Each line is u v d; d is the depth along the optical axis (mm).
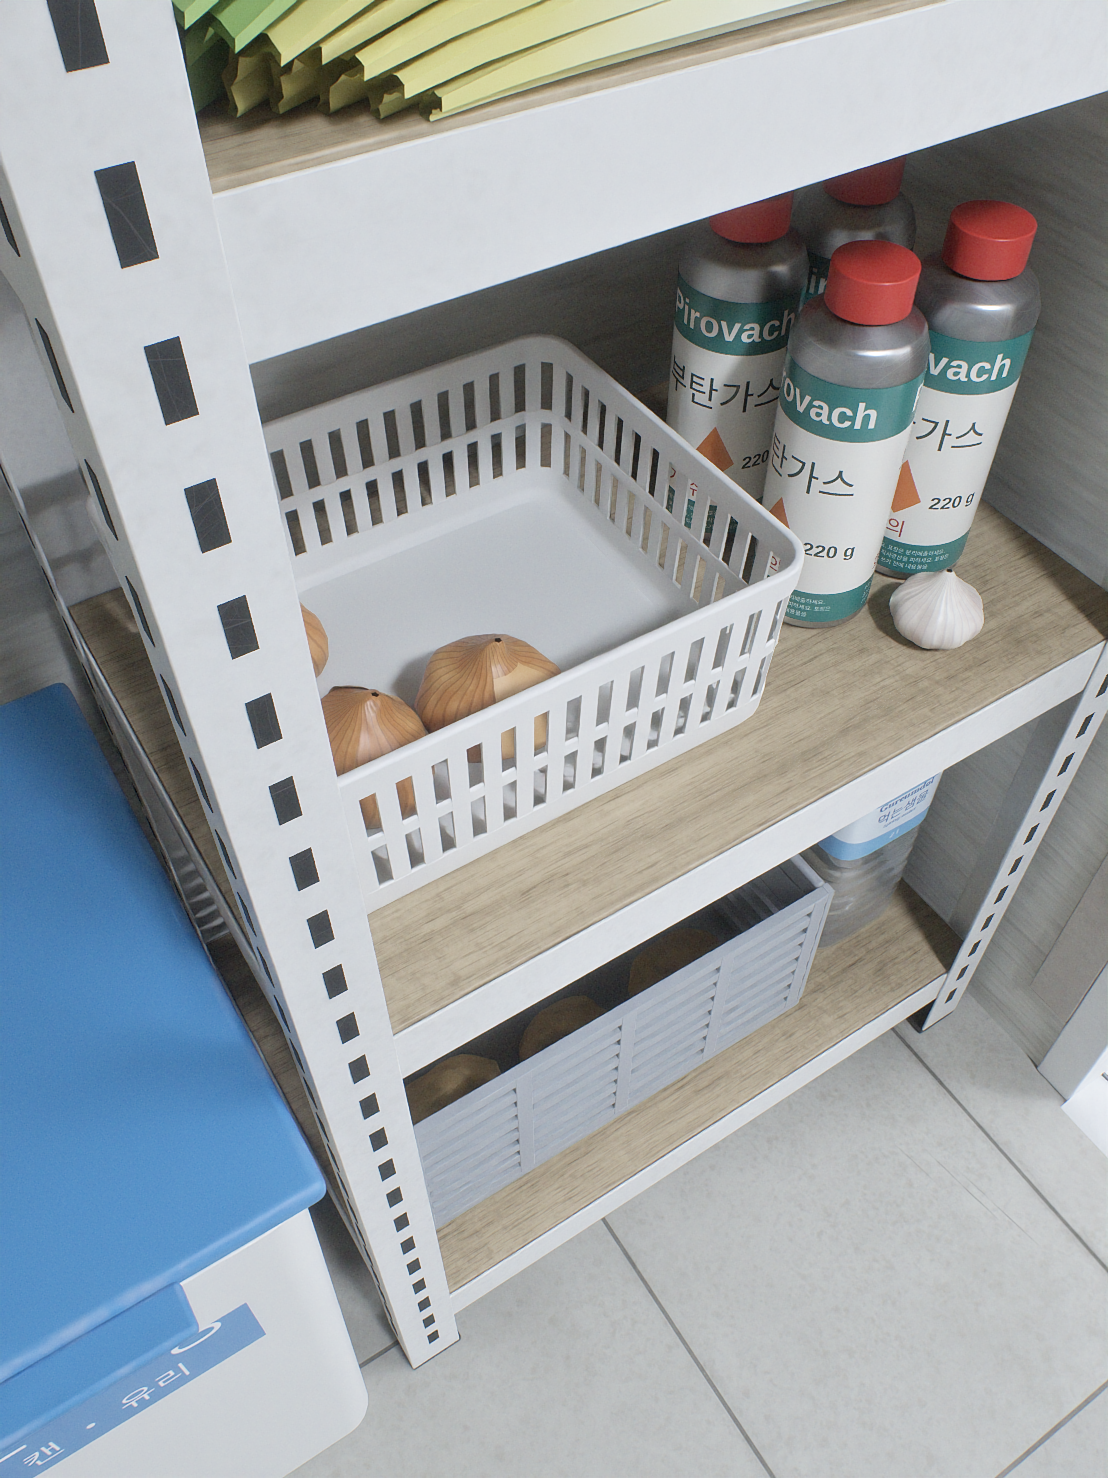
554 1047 763
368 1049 524
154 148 237
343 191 267
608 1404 866
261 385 696
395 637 690
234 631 329
